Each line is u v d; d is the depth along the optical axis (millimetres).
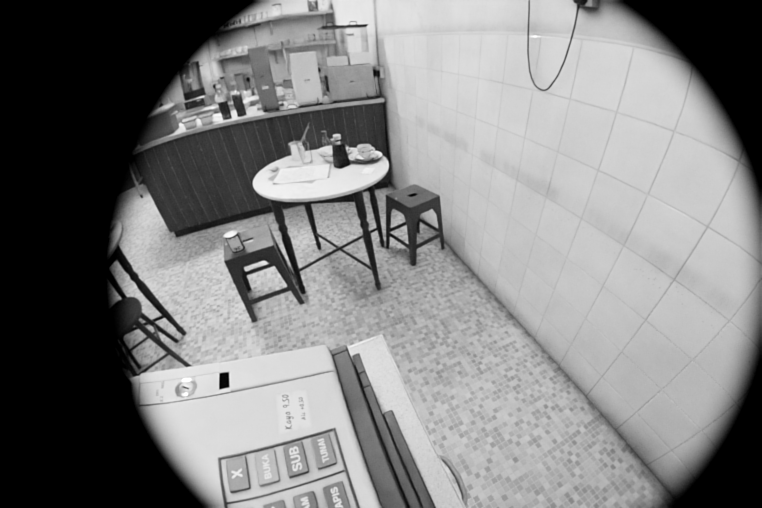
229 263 1435
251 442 257
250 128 2176
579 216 1106
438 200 1992
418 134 2183
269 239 1558
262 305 1793
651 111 739
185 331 1590
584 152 994
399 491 276
